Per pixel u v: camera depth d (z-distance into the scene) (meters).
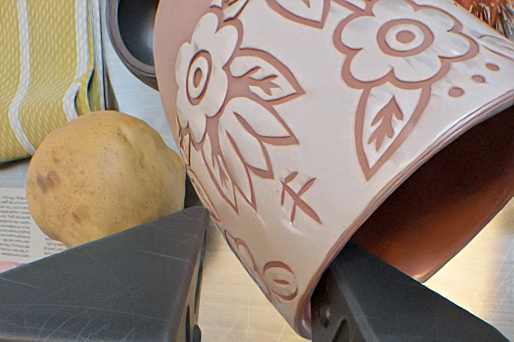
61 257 0.056
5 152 0.249
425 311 0.064
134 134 0.178
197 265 0.069
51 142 0.171
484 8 0.154
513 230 0.184
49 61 0.238
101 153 0.168
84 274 0.053
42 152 0.171
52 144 0.170
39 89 0.237
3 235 0.268
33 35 0.241
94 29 0.234
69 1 0.230
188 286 0.058
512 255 0.185
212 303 0.230
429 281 0.196
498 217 0.185
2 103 0.241
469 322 0.063
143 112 0.232
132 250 0.063
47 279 0.050
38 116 0.229
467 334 0.059
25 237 0.263
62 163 0.168
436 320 0.061
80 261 0.056
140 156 0.180
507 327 0.188
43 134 0.235
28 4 0.240
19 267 0.052
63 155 0.168
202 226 0.082
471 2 0.153
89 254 0.059
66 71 0.233
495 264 0.187
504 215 0.185
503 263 0.186
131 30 0.206
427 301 0.068
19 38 0.245
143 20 0.209
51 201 0.172
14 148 0.246
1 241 0.269
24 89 0.243
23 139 0.241
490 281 0.189
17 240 0.265
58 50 0.235
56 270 0.053
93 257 0.058
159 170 0.189
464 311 0.067
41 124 0.231
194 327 0.072
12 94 0.243
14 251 0.267
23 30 0.243
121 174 0.172
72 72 0.232
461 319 0.064
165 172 0.192
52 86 0.233
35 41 0.241
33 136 0.238
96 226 0.175
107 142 0.170
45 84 0.237
